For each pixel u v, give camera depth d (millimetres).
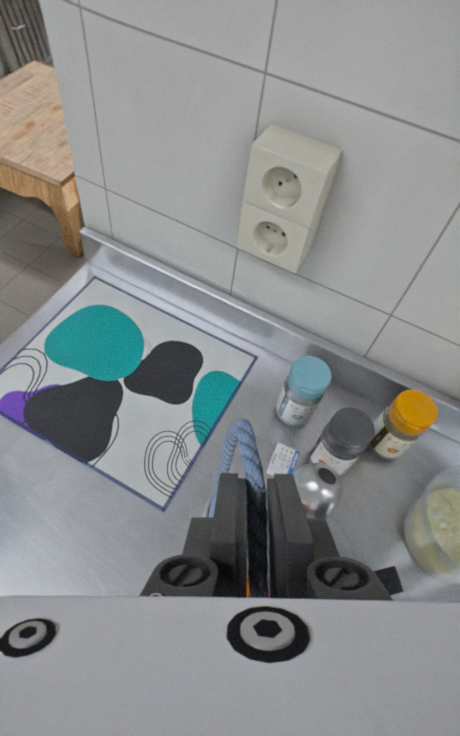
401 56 343
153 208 591
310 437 590
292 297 583
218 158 488
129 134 524
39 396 590
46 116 1735
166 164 529
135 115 501
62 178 1541
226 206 529
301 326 614
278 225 460
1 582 474
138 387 608
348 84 374
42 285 1815
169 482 542
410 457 586
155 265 652
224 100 438
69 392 597
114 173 581
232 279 614
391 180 415
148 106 484
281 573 89
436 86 346
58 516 514
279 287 581
